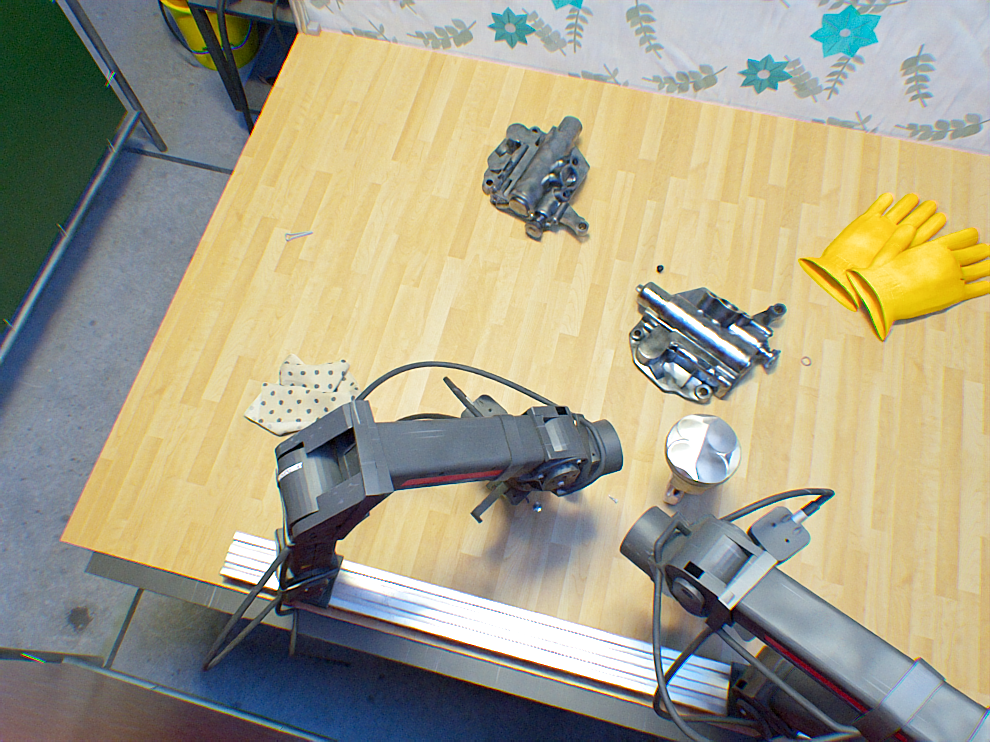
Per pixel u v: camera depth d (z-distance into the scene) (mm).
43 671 1370
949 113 1243
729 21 1194
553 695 992
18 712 965
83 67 1929
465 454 703
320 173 1312
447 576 1050
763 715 835
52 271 1984
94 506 1097
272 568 736
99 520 1089
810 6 1135
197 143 2384
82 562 1896
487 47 1371
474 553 1061
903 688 582
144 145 2348
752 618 651
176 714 1334
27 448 2013
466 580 1047
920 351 1164
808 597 644
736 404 1137
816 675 633
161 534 1079
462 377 1162
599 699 990
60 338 2134
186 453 1124
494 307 1207
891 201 1254
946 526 1063
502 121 1347
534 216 1230
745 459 1105
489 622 997
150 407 1153
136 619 1842
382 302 1214
